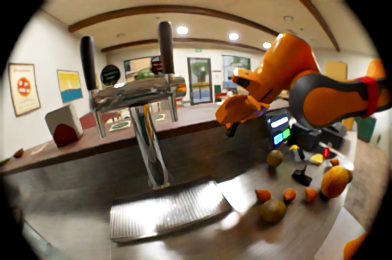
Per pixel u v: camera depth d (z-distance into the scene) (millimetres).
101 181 443
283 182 394
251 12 1670
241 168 513
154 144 379
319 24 1126
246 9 1586
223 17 1904
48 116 291
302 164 455
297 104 150
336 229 206
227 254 209
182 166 564
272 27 2178
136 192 422
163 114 600
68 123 361
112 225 258
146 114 334
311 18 1084
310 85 121
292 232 211
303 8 917
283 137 537
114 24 1636
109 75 303
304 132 549
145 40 3095
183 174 514
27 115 505
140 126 336
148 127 349
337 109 102
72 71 1405
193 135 526
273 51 184
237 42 4074
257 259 177
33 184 262
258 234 243
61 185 357
